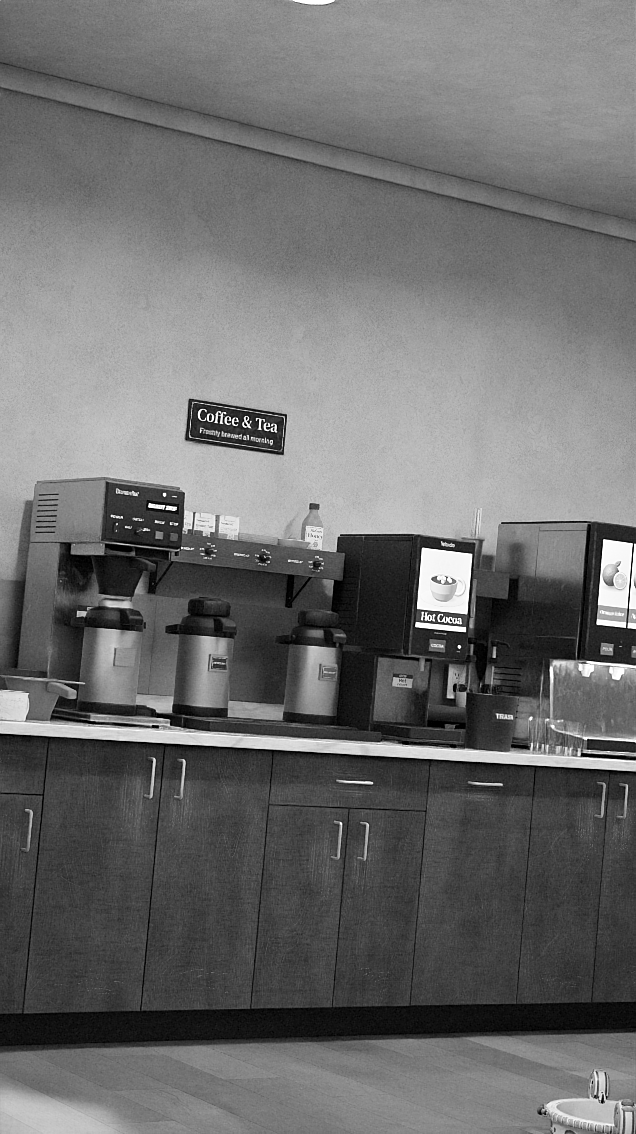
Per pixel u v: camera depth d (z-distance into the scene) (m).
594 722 6.936
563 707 6.864
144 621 6.469
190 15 5.562
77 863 5.606
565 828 6.524
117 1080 5.275
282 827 5.957
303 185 6.773
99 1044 5.728
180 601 6.537
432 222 7.054
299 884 5.990
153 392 6.480
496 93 6.046
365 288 6.908
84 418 6.352
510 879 6.407
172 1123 4.850
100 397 6.381
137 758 5.702
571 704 6.882
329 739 6.209
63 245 6.309
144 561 5.835
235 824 5.873
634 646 6.754
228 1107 5.073
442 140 6.629
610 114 6.163
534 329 7.297
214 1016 5.946
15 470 6.229
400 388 6.989
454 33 5.517
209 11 5.513
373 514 6.933
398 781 6.176
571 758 6.497
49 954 5.564
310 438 6.796
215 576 6.606
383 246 6.946
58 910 5.577
